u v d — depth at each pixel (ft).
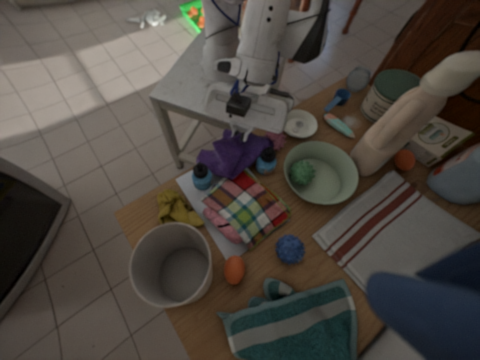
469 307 0.517
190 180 2.120
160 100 2.914
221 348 1.557
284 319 1.504
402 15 6.631
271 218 1.891
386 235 1.882
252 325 1.512
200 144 4.696
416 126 1.699
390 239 1.868
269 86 3.021
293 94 5.328
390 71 2.288
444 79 1.466
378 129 1.884
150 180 4.323
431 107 1.599
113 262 3.669
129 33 6.343
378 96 2.221
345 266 1.782
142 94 5.312
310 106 2.534
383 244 1.850
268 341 1.431
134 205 2.012
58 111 5.074
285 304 1.557
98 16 6.664
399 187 2.050
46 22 6.420
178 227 1.437
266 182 2.116
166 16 6.711
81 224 3.942
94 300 3.431
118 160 4.516
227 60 1.723
